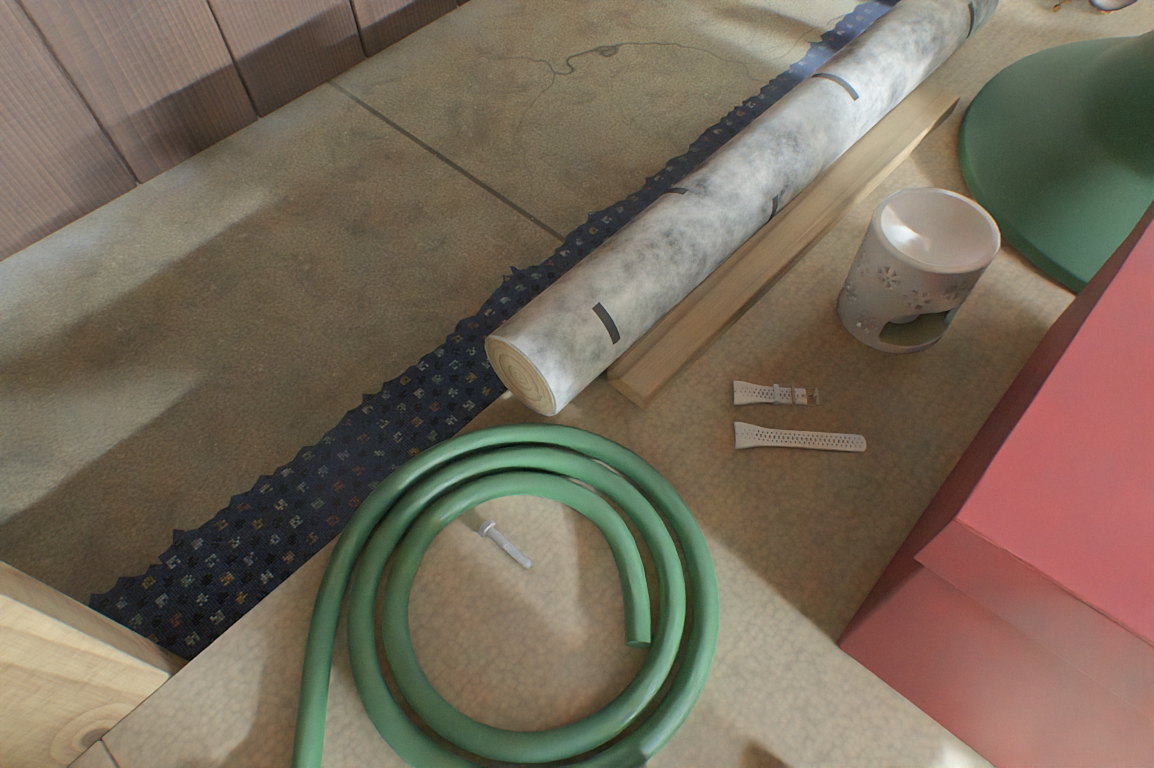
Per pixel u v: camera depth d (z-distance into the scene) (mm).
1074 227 585
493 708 431
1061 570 274
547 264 883
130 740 427
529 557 480
